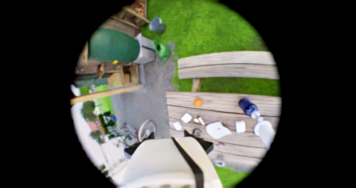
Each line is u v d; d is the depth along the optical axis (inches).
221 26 30.09
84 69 42.25
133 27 53.45
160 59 58.43
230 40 30.60
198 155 2.57
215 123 20.04
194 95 21.57
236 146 17.94
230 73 23.54
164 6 40.87
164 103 69.27
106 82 118.62
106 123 217.16
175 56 50.90
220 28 30.82
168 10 41.03
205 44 38.42
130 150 3.85
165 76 60.41
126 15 43.06
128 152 3.59
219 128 19.95
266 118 12.14
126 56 40.55
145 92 80.64
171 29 45.73
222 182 57.48
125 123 156.17
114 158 79.03
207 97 19.69
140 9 41.80
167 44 51.23
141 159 2.34
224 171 52.93
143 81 77.51
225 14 25.99
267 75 16.26
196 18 34.93
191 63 30.28
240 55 19.82
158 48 49.01
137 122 116.40
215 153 22.61
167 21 44.91
